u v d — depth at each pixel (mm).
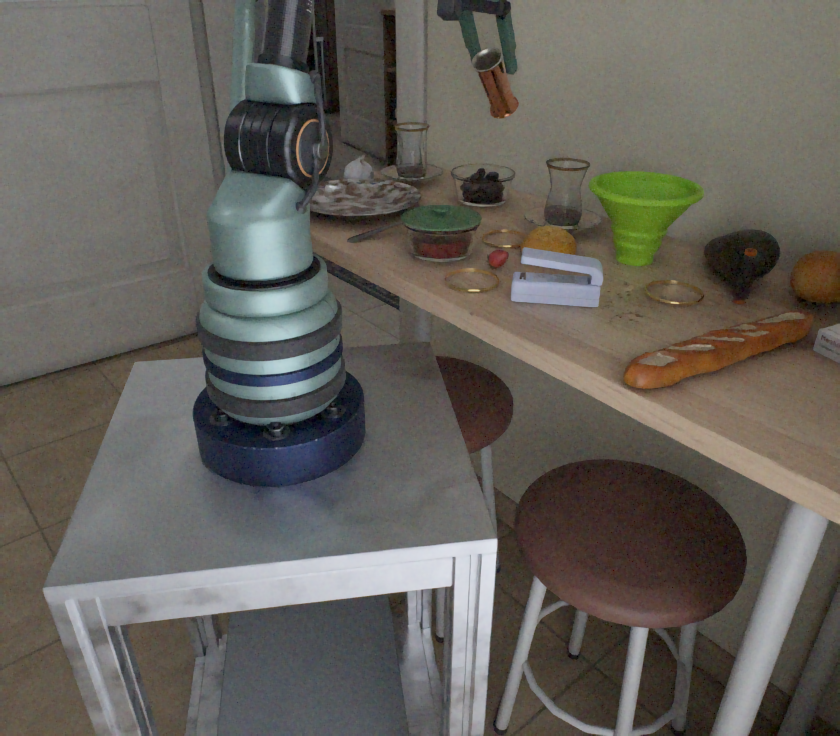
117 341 2225
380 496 674
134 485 685
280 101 611
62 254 2027
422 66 1321
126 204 2079
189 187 2167
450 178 1286
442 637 1306
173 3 1938
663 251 968
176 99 2042
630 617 825
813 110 842
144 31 1922
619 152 1065
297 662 979
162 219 2160
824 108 833
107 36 1874
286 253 623
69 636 600
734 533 930
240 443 669
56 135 1898
